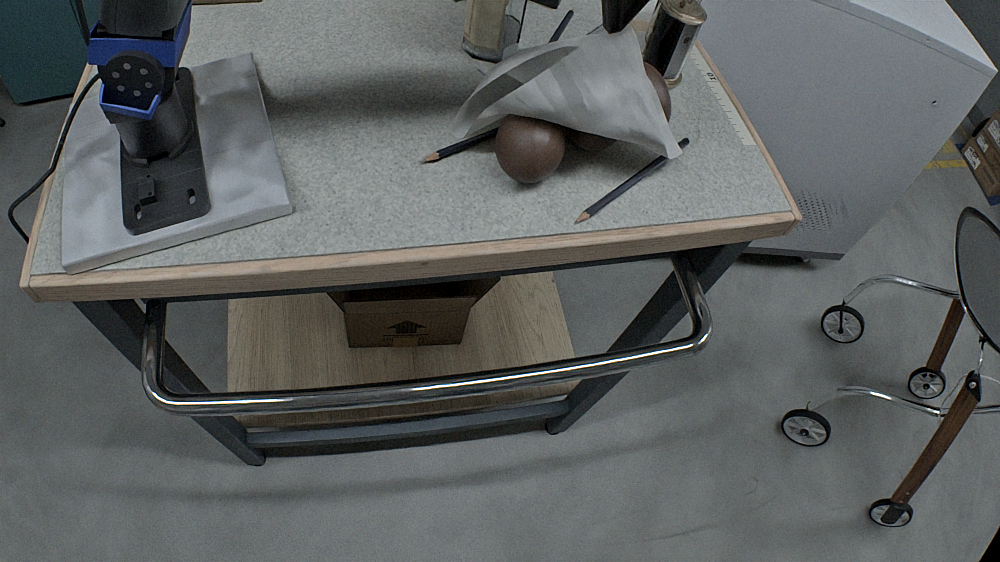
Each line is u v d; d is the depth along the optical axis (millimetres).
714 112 580
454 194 493
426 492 1160
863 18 781
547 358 1129
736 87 974
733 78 958
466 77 579
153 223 428
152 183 438
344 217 473
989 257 772
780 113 1011
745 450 1216
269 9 636
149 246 434
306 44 599
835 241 1368
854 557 1006
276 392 475
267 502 1120
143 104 395
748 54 906
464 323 1053
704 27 875
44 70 1633
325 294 1186
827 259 1447
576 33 639
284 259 447
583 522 1125
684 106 580
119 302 524
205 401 462
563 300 1451
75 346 1281
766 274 1524
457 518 1128
